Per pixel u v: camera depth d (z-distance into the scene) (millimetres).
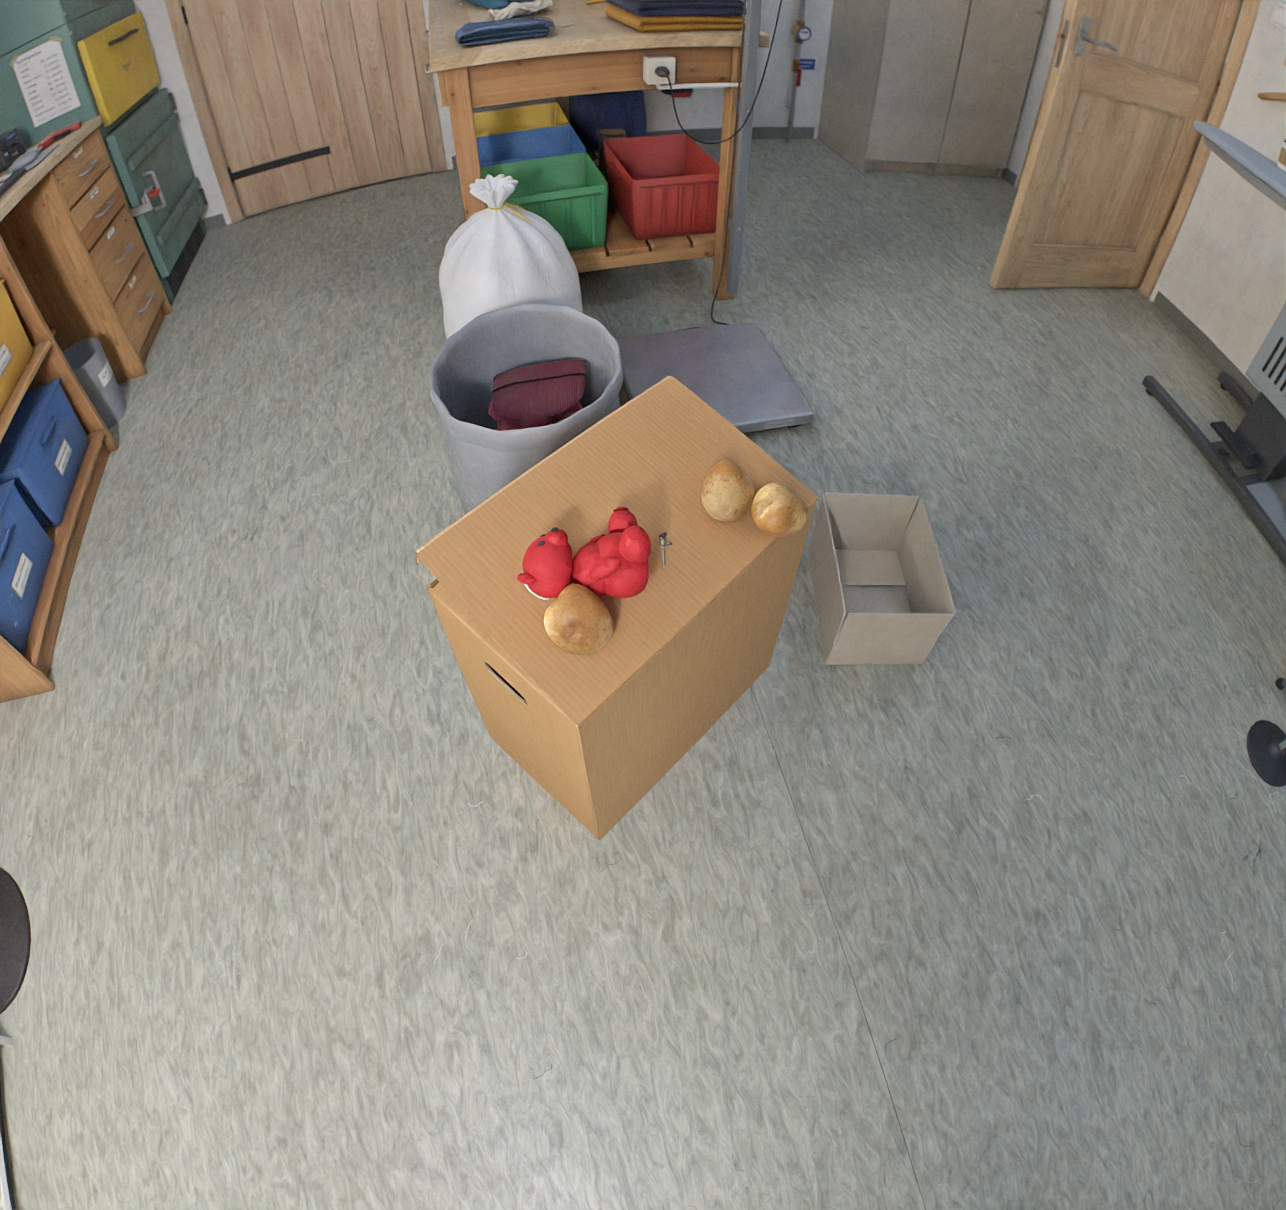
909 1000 1079
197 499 1770
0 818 1222
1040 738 1355
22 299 1397
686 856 1247
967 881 1196
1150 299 2445
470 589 893
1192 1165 807
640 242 2095
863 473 1782
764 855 1244
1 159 1443
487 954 1144
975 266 2465
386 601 1567
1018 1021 1036
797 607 1549
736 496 961
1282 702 1365
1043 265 2298
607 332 1394
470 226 1541
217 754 1348
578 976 1124
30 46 1354
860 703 1415
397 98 2629
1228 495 1778
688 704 1163
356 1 2193
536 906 1195
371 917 1174
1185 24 1444
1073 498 1746
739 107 1659
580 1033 1068
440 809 1297
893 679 1445
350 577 1607
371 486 1772
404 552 1646
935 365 2061
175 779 1311
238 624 1534
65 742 1345
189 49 2086
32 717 1377
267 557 1646
